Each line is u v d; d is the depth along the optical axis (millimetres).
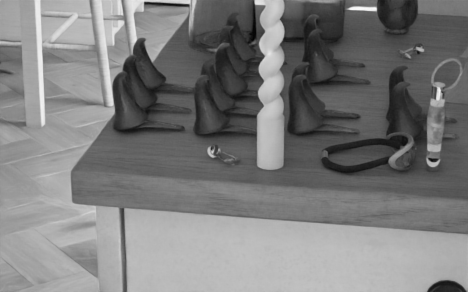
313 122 1160
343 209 1060
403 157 1082
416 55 1381
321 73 1287
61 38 3844
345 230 1102
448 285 1100
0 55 3746
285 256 1121
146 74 1260
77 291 2435
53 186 2884
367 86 1289
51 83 3520
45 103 3376
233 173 1086
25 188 2873
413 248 1098
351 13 1526
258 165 1097
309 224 1106
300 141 1153
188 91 1272
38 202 2804
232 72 1246
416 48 1379
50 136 3161
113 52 3772
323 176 1081
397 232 1095
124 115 1166
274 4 1044
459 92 1261
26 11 3105
